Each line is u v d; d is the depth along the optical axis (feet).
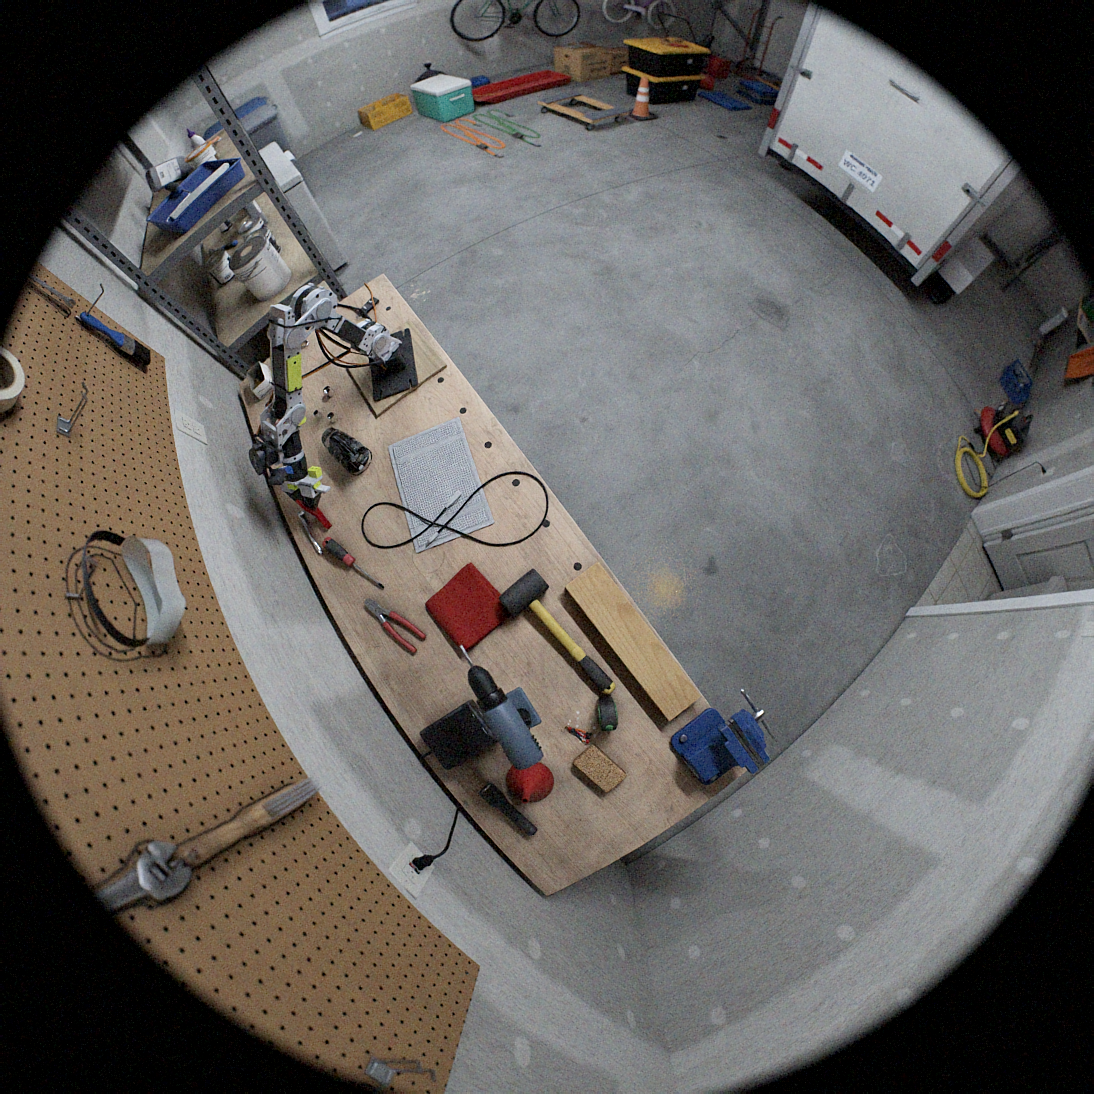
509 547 3.169
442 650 3.040
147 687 1.058
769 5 6.319
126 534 1.320
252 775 1.334
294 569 3.121
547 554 3.153
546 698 2.961
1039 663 2.314
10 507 0.625
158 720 1.022
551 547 3.162
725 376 6.535
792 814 3.944
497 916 2.065
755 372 6.548
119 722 0.827
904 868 2.007
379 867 1.661
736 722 2.500
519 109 8.669
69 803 0.448
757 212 7.440
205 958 0.484
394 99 8.774
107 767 0.669
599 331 6.732
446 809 2.744
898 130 3.421
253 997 0.490
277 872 1.046
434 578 3.140
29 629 0.590
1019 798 1.519
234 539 2.452
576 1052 1.178
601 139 8.109
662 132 8.229
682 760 2.838
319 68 6.023
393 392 3.363
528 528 3.192
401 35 6.293
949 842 1.837
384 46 6.435
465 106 8.359
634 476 6.242
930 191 3.883
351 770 2.139
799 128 5.135
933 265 5.016
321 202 8.007
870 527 6.001
